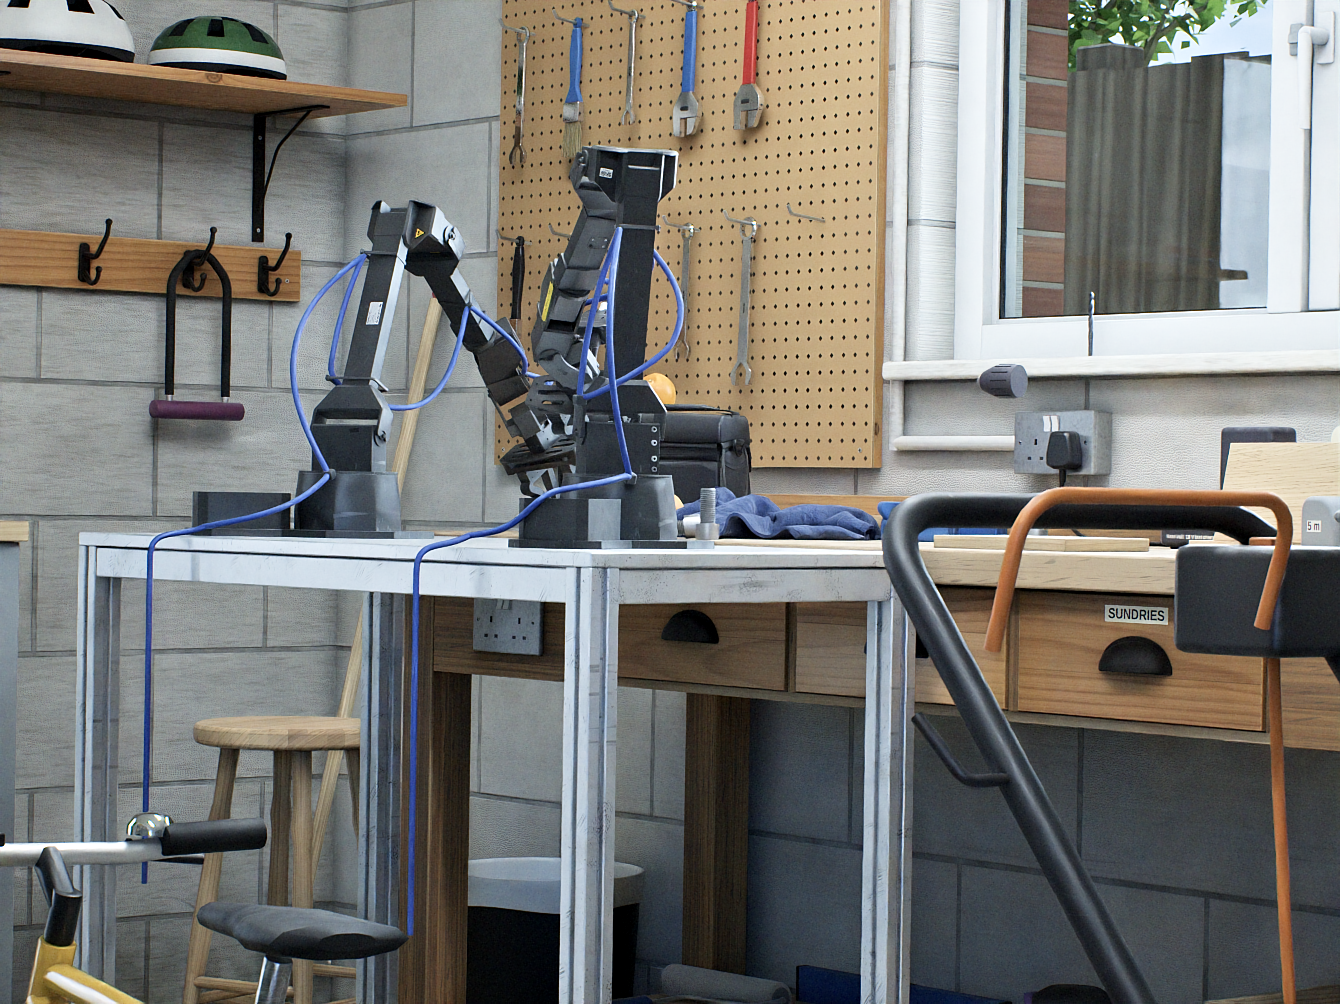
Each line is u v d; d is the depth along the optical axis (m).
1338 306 4.174
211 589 5.583
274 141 5.654
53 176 5.377
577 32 5.169
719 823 4.828
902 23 4.645
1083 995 3.952
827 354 4.755
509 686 5.365
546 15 5.276
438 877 4.498
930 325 4.655
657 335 5.051
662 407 3.676
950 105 4.675
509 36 5.351
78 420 5.413
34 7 5.089
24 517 5.351
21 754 5.352
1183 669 3.453
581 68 5.204
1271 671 2.097
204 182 5.564
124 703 5.476
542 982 4.839
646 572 3.392
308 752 4.854
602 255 3.779
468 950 4.886
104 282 5.419
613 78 5.142
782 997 4.561
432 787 4.489
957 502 1.957
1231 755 4.192
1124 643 3.502
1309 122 4.158
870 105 4.691
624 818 5.132
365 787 4.367
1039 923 4.447
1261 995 3.830
